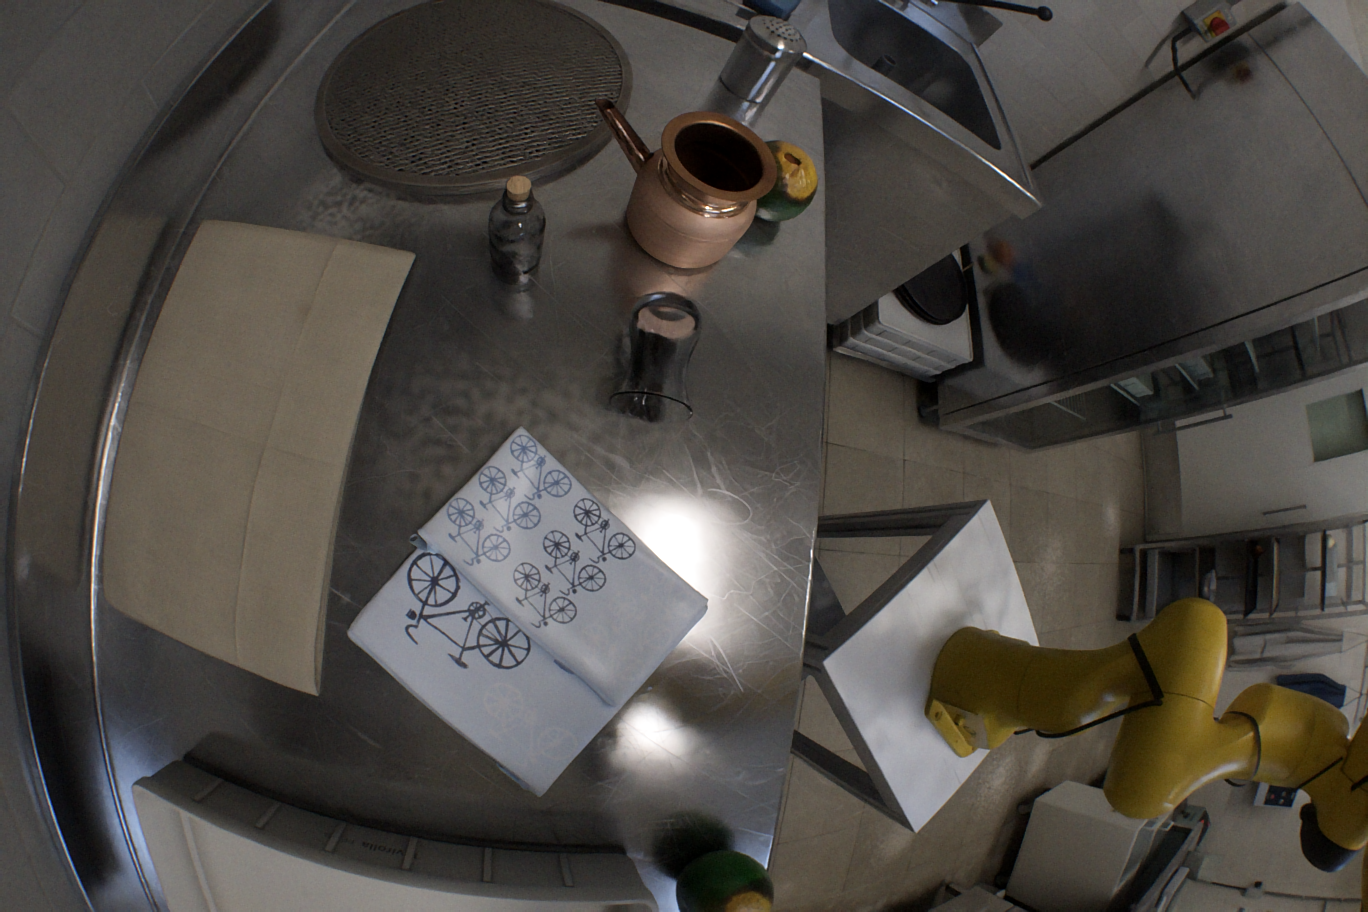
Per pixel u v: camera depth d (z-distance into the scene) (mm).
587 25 413
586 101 395
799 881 1154
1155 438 2387
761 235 438
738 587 364
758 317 418
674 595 329
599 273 373
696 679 338
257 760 202
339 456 272
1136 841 1038
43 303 101
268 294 265
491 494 298
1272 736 176
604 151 397
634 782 305
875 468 1530
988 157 656
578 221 375
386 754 247
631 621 317
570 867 249
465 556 283
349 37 319
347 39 318
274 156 280
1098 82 801
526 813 271
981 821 1458
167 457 214
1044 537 1836
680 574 351
